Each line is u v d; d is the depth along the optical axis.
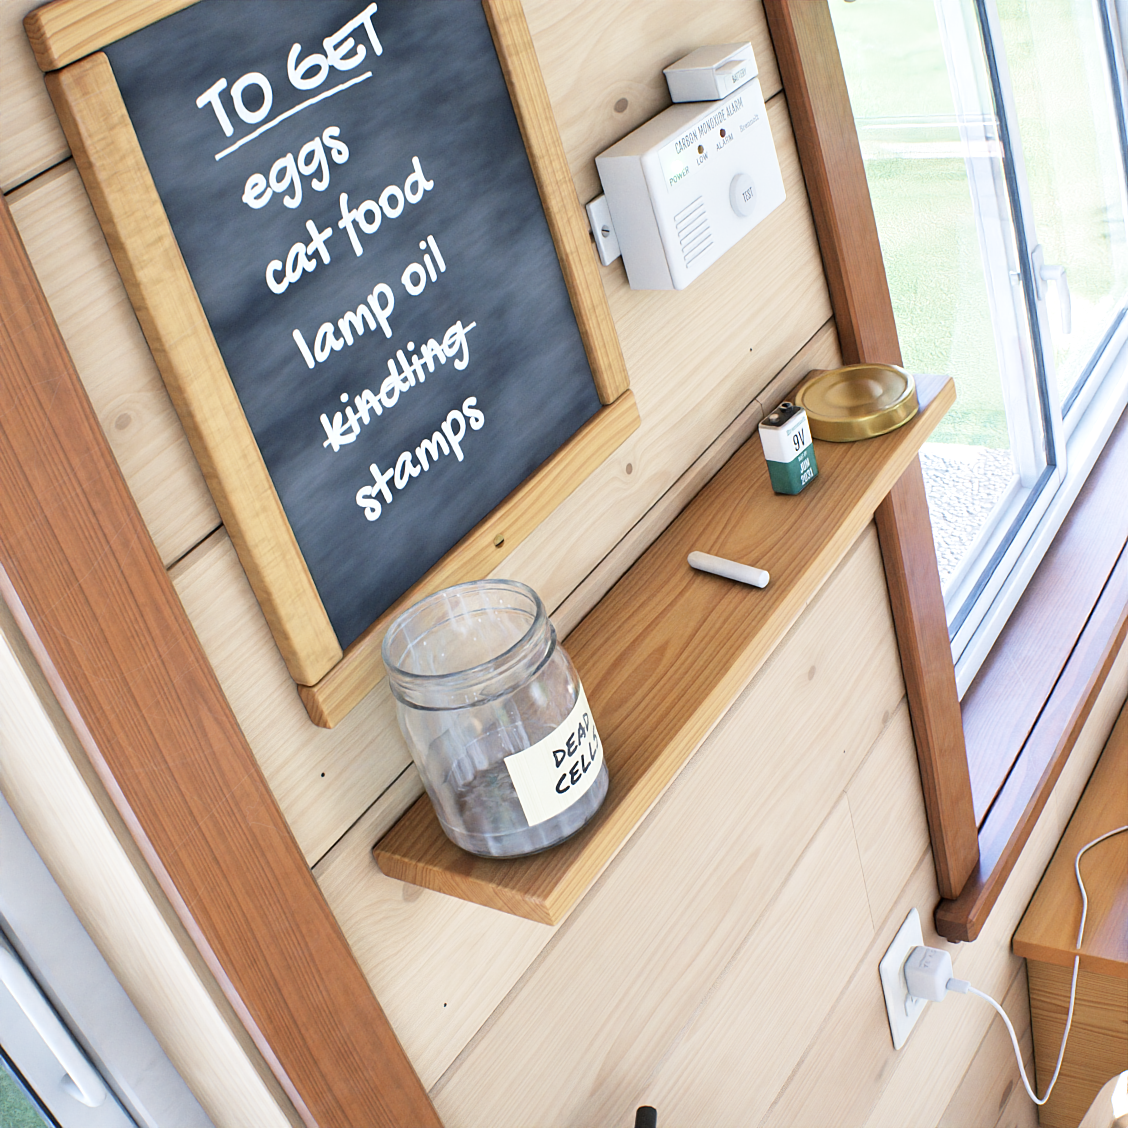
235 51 0.577
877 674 1.149
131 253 0.545
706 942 0.980
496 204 0.718
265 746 0.648
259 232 0.601
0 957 0.624
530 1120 0.840
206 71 0.567
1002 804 1.391
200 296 0.581
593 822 0.681
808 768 1.071
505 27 0.699
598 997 0.883
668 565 0.847
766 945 1.052
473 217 0.706
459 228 0.699
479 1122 0.801
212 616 0.616
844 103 0.976
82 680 0.544
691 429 0.896
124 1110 0.723
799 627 1.035
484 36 0.696
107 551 0.547
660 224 0.784
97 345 0.554
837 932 1.148
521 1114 0.832
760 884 1.032
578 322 0.780
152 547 0.564
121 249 0.544
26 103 0.511
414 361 0.684
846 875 1.148
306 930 0.653
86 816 0.588
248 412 0.609
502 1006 0.810
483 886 0.667
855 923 1.174
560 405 0.777
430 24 0.666
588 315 0.778
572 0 0.761
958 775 1.268
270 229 0.606
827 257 0.999
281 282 0.614
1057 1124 1.693
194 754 0.592
